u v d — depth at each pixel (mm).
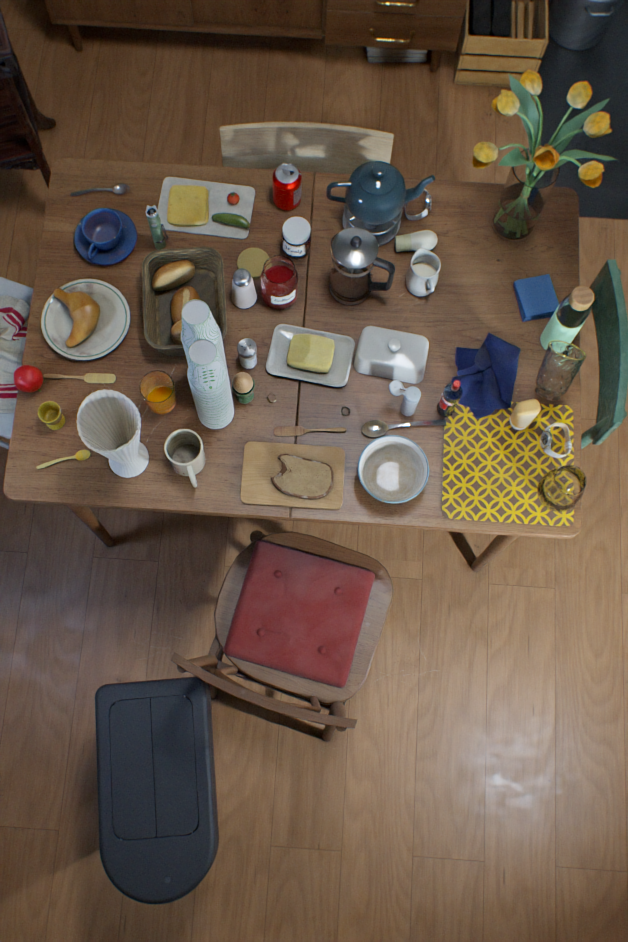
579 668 2708
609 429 2043
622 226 3072
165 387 2103
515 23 3138
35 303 2182
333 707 2150
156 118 3177
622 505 2832
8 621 2743
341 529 2813
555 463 2079
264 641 2256
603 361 2161
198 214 2228
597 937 2526
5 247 3053
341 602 2278
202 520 2820
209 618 2745
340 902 2548
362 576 2295
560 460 2081
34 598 2760
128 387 2129
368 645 2273
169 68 3227
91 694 2689
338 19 2953
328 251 2216
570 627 2738
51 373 2138
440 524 2047
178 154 3141
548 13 3282
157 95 3200
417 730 2664
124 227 2215
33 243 3057
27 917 2539
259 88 3207
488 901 2549
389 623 2741
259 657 2244
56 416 2081
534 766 2639
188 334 1848
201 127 3168
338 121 3173
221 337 1929
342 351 2144
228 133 2219
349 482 2072
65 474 2076
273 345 2141
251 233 2228
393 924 2534
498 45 3023
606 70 3222
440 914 2540
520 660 2714
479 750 2650
